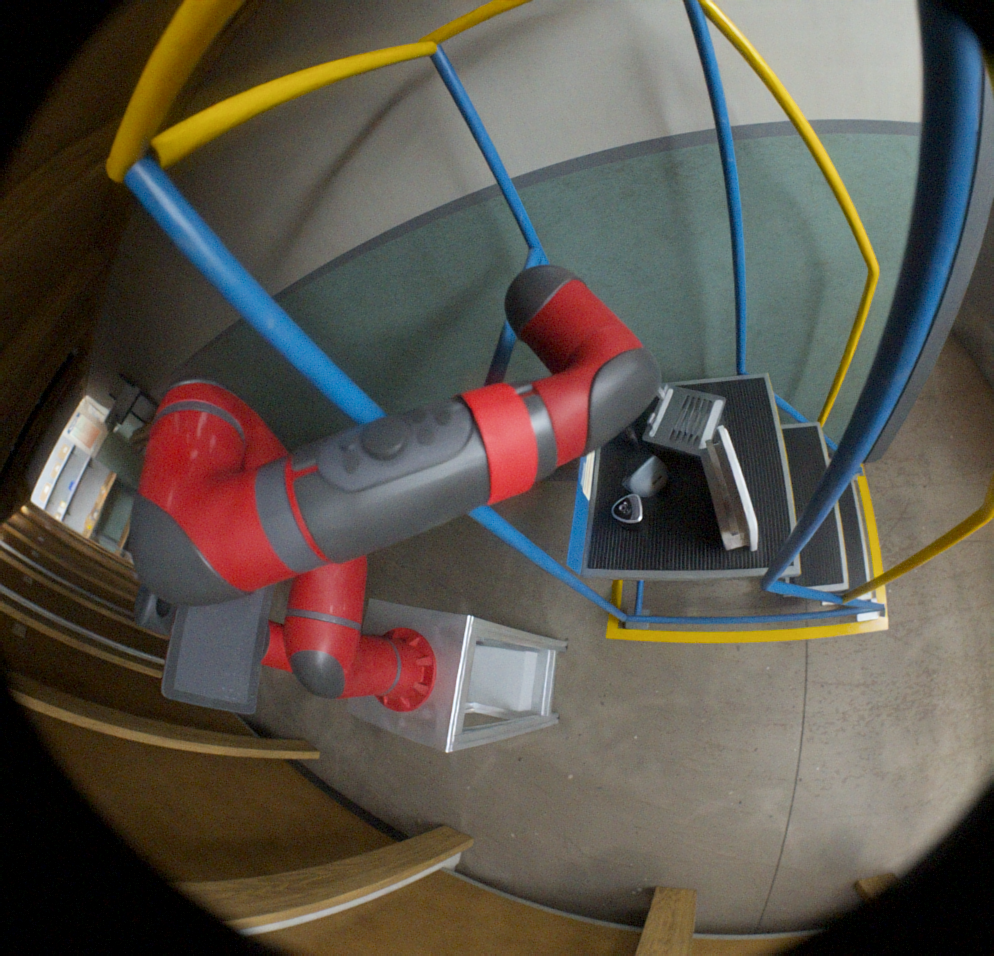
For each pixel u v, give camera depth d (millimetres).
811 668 906
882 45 255
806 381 963
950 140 57
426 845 785
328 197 755
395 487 232
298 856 560
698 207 654
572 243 792
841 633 920
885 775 534
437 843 816
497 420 251
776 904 394
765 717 881
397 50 319
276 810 767
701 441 765
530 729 941
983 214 368
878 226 537
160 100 86
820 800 603
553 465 283
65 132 239
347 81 516
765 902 418
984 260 839
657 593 1311
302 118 578
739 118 482
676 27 379
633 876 667
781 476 681
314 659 456
